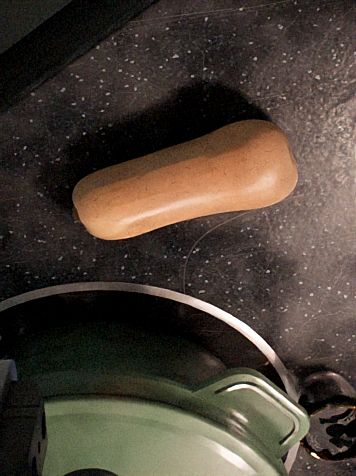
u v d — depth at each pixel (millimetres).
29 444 180
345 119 581
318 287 633
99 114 576
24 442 181
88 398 519
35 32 1261
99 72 565
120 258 620
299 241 617
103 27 789
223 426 532
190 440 526
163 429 523
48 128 580
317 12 551
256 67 565
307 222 611
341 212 608
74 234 612
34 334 635
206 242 616
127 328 626
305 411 564
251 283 630
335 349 655
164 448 524
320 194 603
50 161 589
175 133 583
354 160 593
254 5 549
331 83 570
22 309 635
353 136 586
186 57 562
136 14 551
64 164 590
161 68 564
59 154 587
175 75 566
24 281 627
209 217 608
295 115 579
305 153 590
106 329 621
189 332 645
